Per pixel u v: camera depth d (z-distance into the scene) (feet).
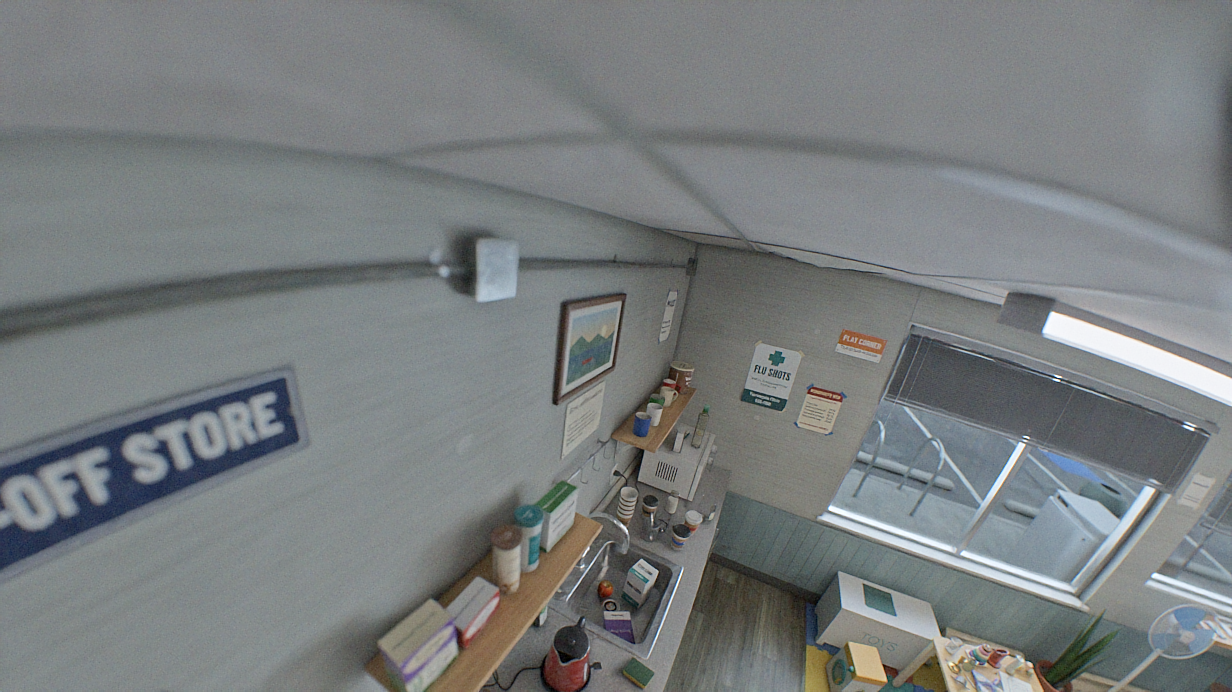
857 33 0.294
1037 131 0.320
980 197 0.646
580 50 0.461
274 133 0.900
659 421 5.949
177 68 0.416
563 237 2.827
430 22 0.395
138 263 0.806
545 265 2.598
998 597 5.713
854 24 0.281
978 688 4.291
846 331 6.178
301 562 1.593
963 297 4.979
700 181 1.298
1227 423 2.687
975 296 3.826
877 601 6.545
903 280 4.986
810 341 6.577
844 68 0.369
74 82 0.354
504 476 3.120
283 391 1.333
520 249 2.415
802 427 7.126
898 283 5.486
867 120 0.492
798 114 0.547
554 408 3.588
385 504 2.009
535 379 3.106
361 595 2.001
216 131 0.808
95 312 0.701
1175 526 3.455
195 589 1.153
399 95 0.667
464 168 1.559
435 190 1.688
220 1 0.283
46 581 0.692
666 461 6.880
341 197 1.309
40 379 0.645
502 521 3.320
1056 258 0.864
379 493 1.948
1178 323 0.852
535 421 3.324
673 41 0.404
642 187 1.642
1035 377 4.574
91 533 0.807
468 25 0.393
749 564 8.710
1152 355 1.387
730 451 8.115
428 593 2.603
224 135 0.860
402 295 1.727
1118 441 3.910
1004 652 4.631
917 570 6.576
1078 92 0.217
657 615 4.592
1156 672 3.732
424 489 2.273
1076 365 4.186
